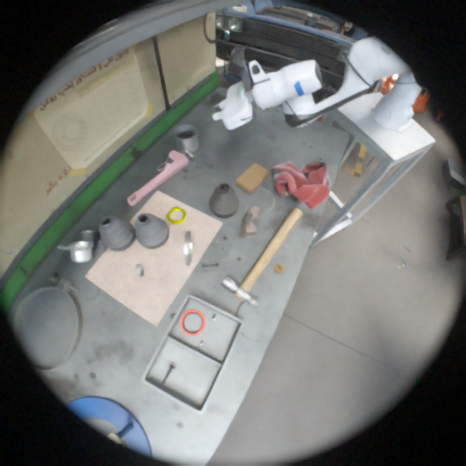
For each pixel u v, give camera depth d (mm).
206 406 379
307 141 781
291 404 1088
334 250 1541
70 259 531
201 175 680
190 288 515
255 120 824
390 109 766
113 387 406
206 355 445
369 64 421
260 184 671
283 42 1569
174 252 551
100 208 608
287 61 1619
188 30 577
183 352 446
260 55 1677
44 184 430
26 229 429
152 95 600
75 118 425
